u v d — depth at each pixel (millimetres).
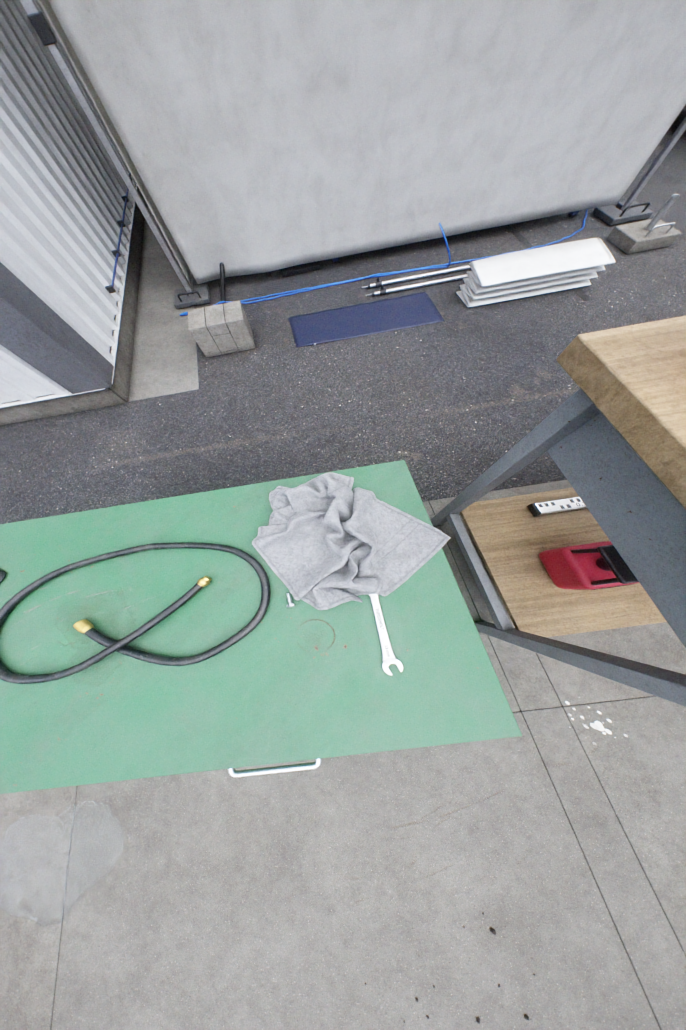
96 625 498
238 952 733
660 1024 625
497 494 1163
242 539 535
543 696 880
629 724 832
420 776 835
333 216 1668
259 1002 697
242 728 413
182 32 1076
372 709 406
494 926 706
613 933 682
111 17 1034
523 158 1538
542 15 1142
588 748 820
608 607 774
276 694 426
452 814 795
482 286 1493
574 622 768
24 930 792
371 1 1067
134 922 775
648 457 293
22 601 531
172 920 769
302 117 1306
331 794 840
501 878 737
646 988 646
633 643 910
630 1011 636
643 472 365
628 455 378
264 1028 680
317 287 1870
